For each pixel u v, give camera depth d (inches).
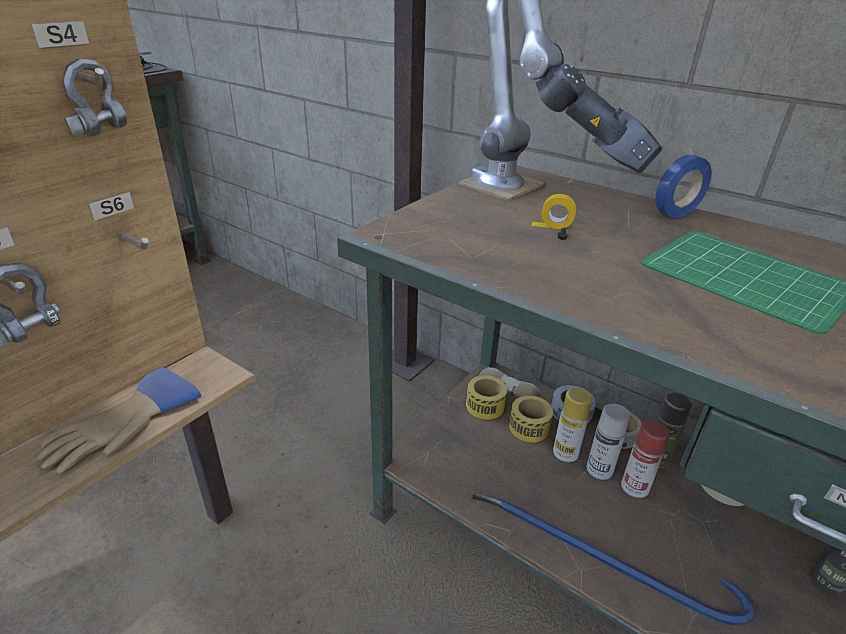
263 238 95.75
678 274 37.95
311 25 69.57
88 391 40.11
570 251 40.68
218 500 56.27
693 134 49.28
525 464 55.35
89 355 39.22
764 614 43.27
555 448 55.96
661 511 51.10
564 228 41.95
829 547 43.93
